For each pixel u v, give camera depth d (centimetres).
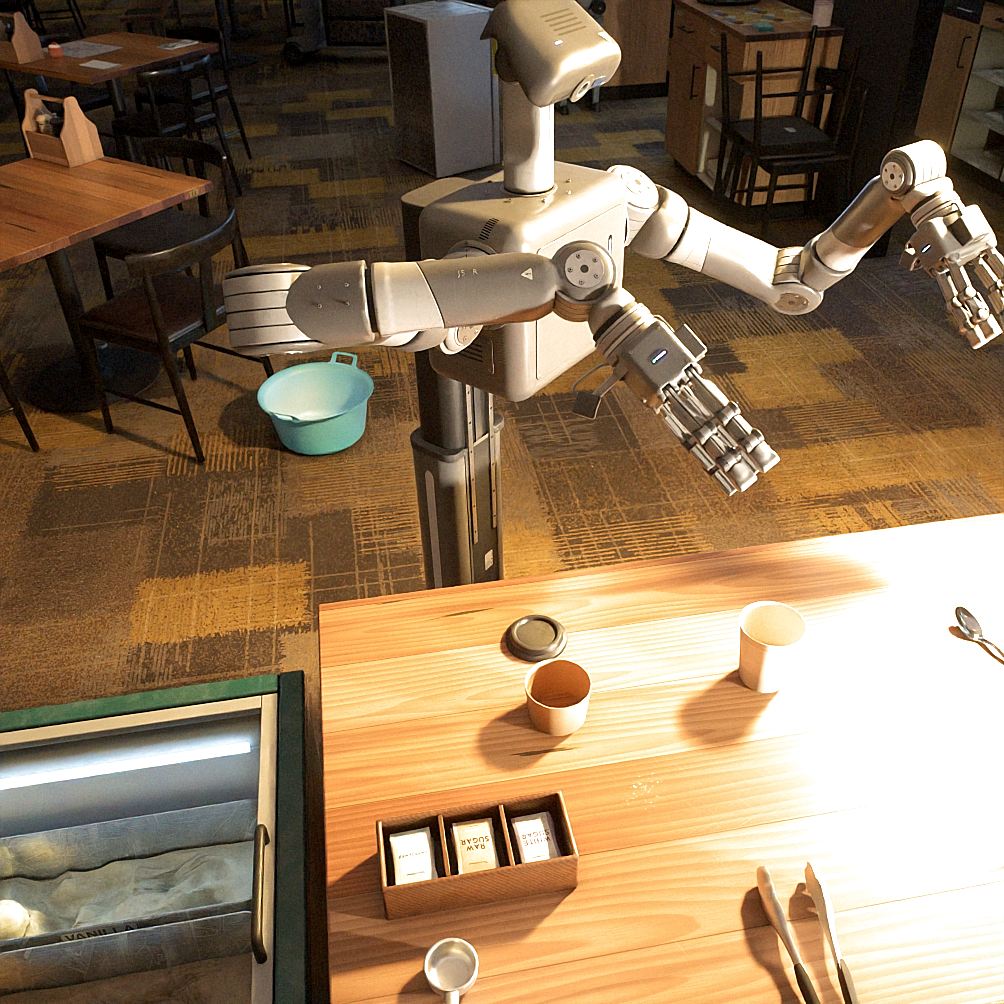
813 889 96.6
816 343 385.4
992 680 119.3
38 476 323.1
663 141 608.4
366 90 731.8
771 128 443.4
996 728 113.2
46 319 421.2
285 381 339.1
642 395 95.1
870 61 426.5
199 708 125.2
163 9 781.7
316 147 616.7
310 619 263.7
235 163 594.0
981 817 103.6
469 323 94.0
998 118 511.6
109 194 329.5
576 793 107.4
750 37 437.0
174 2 887.6
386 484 314.3
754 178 429.8
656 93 693.2
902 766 109.2
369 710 117.9
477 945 93.6
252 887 100.7
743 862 100.0
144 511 305.7
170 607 269.1
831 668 121.5
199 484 317.0
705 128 511.3
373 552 286.3
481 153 565.8
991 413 339.9
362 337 93.1
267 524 298.6
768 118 455.9
